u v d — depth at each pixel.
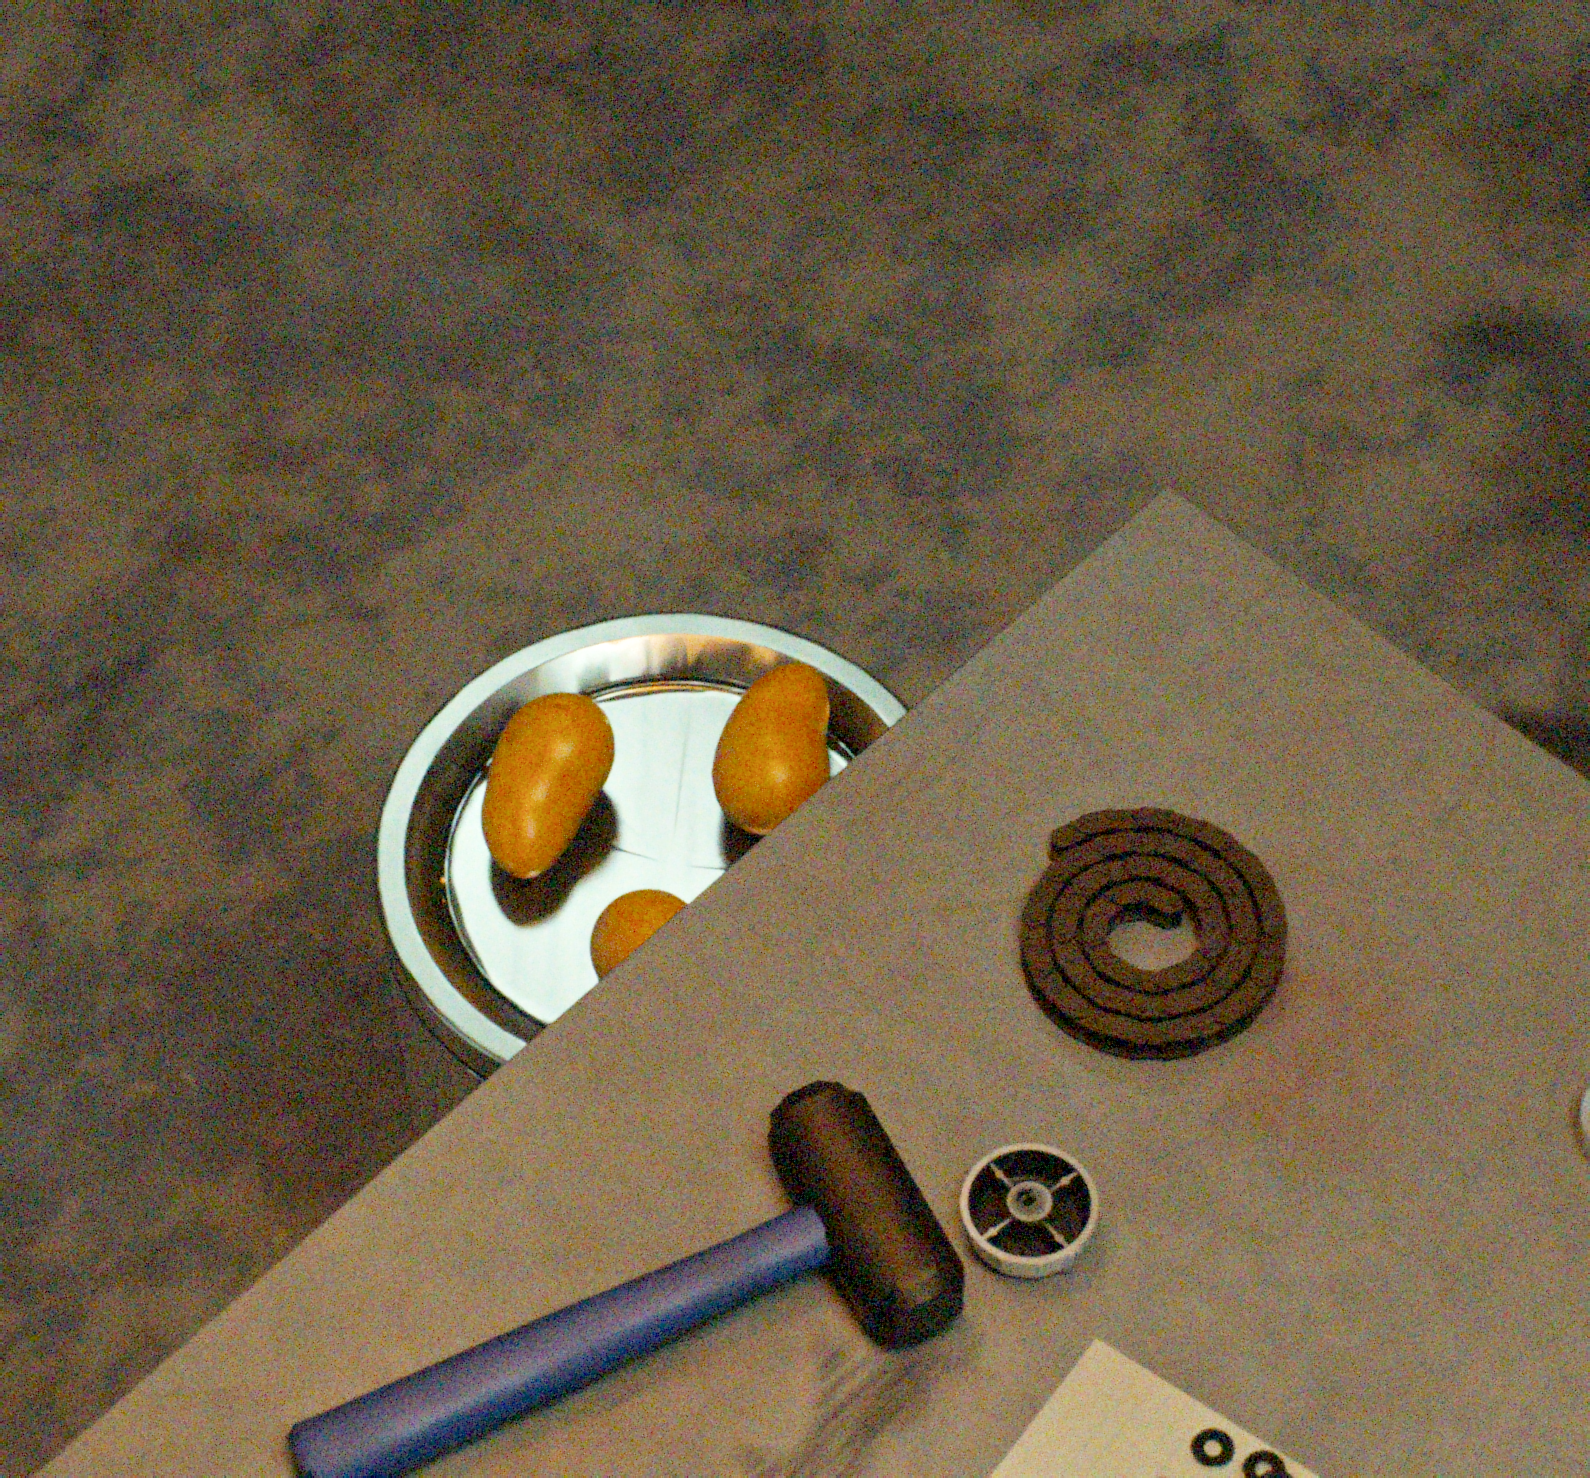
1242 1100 1.821
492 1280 1.777
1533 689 3.005
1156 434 3.143
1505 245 3.243
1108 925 1.868
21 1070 2.846
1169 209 3.269
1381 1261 1.776
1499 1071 1.827
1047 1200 1.769
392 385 3.181
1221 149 3.304
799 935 1.872
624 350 3.197
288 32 3.391
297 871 2.934
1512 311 3.205
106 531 3.106
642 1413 1.741
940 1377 1.748
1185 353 3.187
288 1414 1.743
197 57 3.377
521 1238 1.788
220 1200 2.787
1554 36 3.367
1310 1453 1.726
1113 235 3.255
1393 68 3.350
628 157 3.309
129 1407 1.746
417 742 2.248
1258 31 3.375
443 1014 2.152
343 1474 1.703
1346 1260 1.776
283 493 3.124
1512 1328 1.757
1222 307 3.212
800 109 3.335
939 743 1.930
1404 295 3.216
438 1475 1.727
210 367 3.194
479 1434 1.724
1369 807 1.906
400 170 3.305
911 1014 1.848
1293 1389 1.743
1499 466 3.120
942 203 3.276
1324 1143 1.808
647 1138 1.815
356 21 3.397
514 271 3.243
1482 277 3.225
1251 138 3.310
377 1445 1.706
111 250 3.262
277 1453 1.734
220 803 2.967
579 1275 1.778
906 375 3.179
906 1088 1.827
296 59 3.374
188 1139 2.814
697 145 3.315
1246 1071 1.829
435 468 3.135
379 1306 1.771
